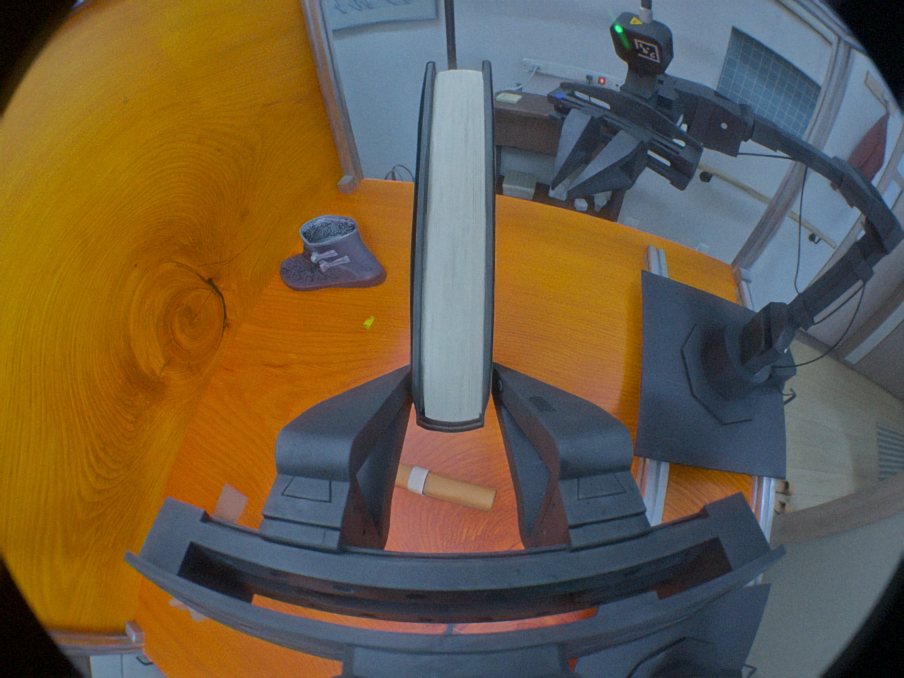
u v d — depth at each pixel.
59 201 0.170
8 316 0.117
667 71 0.742
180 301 0.458
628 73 0.200
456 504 0.454
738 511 0.053
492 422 0.517
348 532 0.064
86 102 0.140
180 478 0.460
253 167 0.531
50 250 0.178
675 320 0.544
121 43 0.133
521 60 0.939
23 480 0.117
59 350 0.219
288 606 0.360
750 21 0.365
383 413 0.096
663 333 0.531
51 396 0.203
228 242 0.538
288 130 0.579
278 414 0.533
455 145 0.122
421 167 0.120
